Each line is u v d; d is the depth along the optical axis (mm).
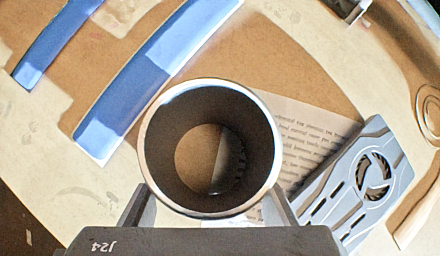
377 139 200
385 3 206
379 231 232
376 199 212
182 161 244
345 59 221
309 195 211
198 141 242
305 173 235
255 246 85
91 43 243
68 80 248
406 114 218
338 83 225
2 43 252
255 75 232
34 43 244
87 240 92
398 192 202
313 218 211
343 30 218
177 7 229
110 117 243
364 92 222
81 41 243
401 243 226
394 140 199
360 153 203
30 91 248
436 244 224
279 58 229
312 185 210
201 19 228
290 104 231
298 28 223
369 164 206
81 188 254
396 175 200
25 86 249
